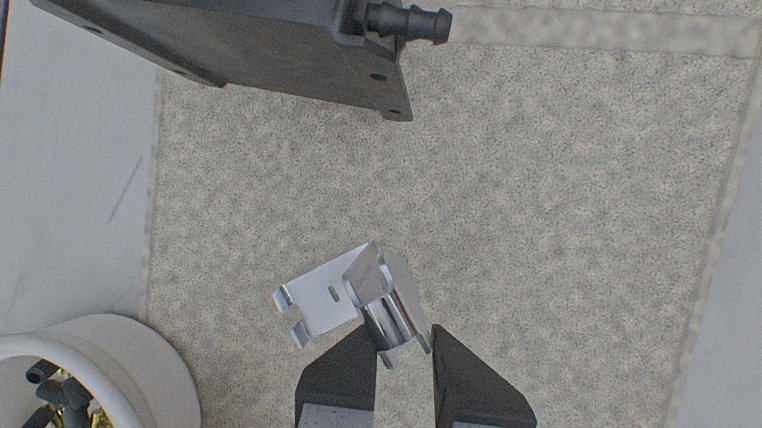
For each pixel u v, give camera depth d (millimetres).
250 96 252
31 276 287
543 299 238
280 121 250
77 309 285
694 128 220
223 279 264
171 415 233
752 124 216
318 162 249
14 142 281
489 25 230
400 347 252
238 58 180
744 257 225
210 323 268
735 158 218
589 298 234
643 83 221
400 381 253
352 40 116
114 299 280
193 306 268
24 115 278
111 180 273
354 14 125
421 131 239
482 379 129
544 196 233
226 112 255
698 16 215
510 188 235
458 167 238
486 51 231
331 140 247
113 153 271
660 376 232
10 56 276
